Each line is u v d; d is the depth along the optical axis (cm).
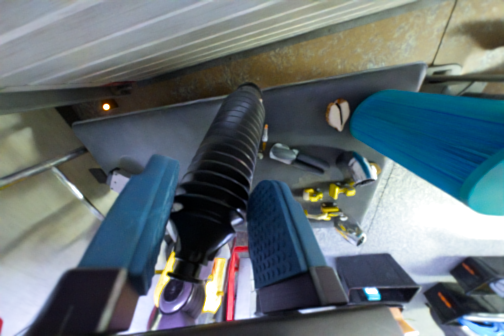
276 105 39.6
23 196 73.0
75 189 51.8
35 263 73.8
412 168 24.5
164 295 31.5
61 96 58.8
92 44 28.4
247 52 74.6
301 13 41.0
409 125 24.2
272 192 7.8
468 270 149.8
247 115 12.2
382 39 68.5
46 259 77.4
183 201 8.0
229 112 12.3
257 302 204.6
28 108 48.6
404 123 25.0
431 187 109.4
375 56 71.9
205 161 9.0
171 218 8.0
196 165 9.4
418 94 27.0
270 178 52.5
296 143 44.9
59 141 88.7
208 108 41.5
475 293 151.6
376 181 50.3
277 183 8.1
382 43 69.2
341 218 57.6
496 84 74.3
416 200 116.8
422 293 199.9
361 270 149.7
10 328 64.7
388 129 27.5
